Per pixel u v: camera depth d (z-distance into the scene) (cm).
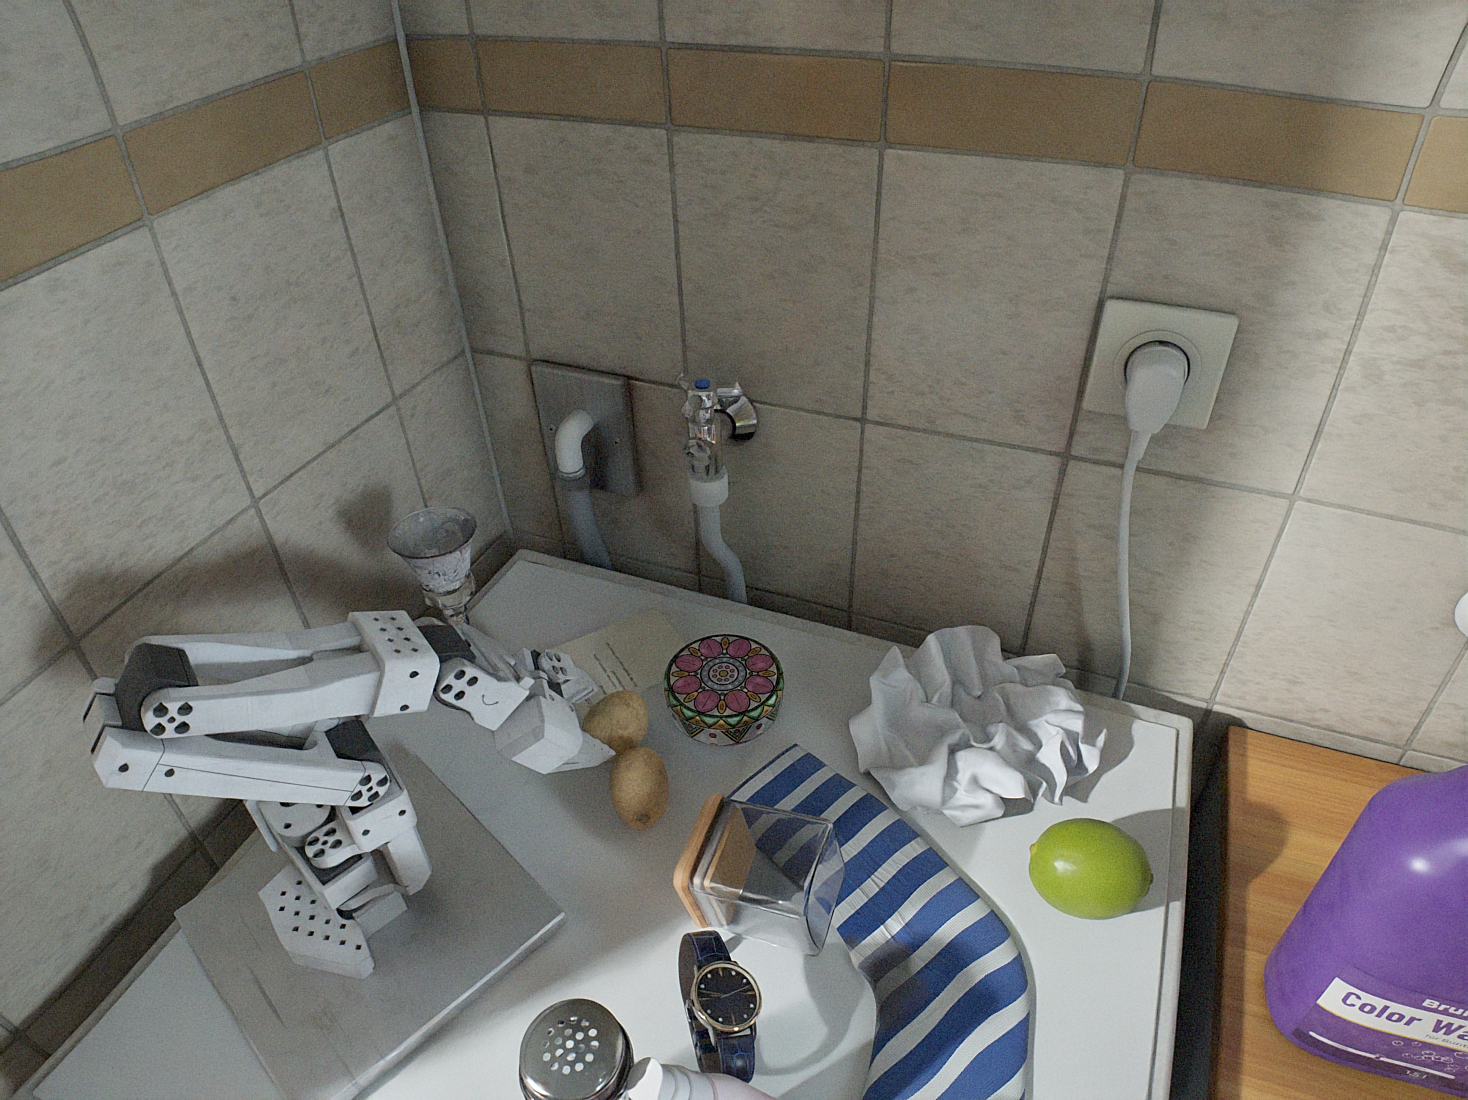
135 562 56.9
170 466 57.9
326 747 47.8
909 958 54.0
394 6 66.2
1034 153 56.4
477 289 79.0
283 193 61.5
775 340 70.7
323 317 67.2
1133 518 68.1
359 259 69.2
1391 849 44.8
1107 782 64.7
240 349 61.0
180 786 41.6
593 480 85.0
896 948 54.6
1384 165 49.4
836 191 62.4
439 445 82.5
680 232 68.6
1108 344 60.5
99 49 47.4
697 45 60.4
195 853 65.9
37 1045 56.4
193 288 56.7
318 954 53.0
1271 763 71.6
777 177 63.4
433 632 50.5
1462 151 47.5
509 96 67.4
